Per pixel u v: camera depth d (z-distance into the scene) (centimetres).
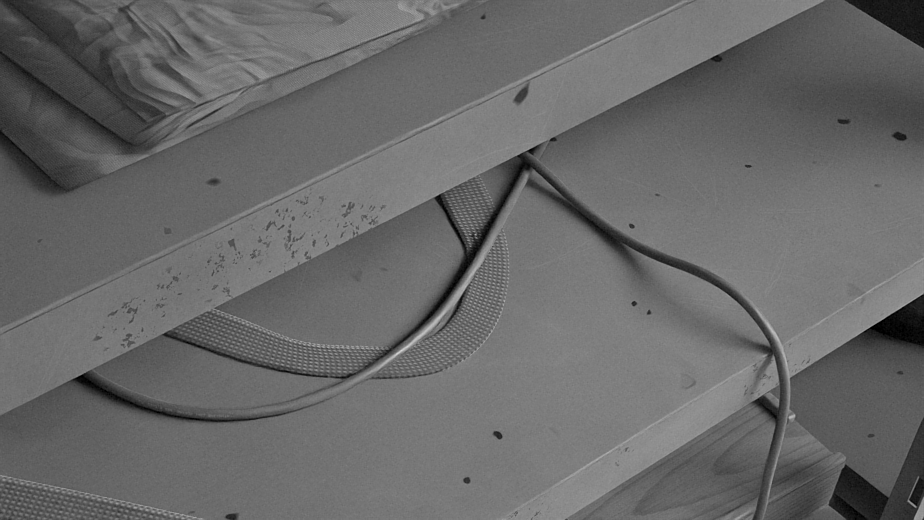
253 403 79.7
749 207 89.6
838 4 101.6
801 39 99.3
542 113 58.2
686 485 119.1
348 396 80.1
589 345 82.7
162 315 52.2
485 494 76.5
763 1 62.5
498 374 81.3
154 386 80.3
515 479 77.1
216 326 82.7
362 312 83.8
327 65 55.8
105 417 78.9
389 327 83.2
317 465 77.3
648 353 82.4
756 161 92.0
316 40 55.9
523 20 58.3
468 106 55.3
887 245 87.9
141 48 55.2
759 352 82.7
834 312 84.6
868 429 129.2
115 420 78.8
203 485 76.4
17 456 77.3
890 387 132.1
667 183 90.6
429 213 88.6
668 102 95.1
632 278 85.8
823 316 84.4
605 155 92.0
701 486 119.1
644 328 83.5
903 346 135.0
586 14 58.6
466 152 56.8
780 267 86.6
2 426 78.4
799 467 120.4
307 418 79.2
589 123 93.8
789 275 86.2
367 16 56.9
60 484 76.3
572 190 90.1
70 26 55.8
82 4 56.5
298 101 55.2
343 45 55.8
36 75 54.4
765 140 93.2
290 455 77.7
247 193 52.2
